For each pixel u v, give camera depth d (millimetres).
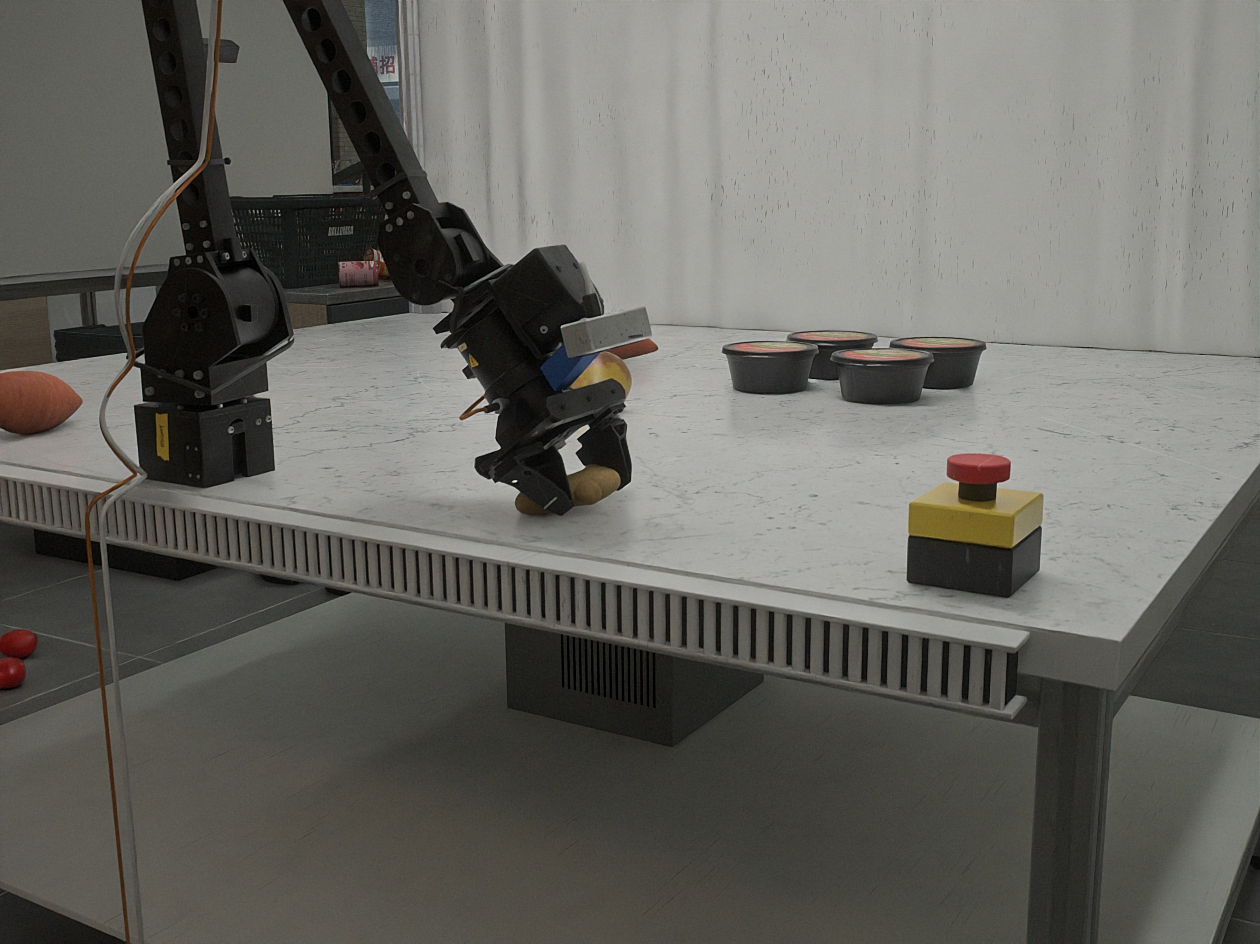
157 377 1182
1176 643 2916
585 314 1054
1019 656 806
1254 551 3600
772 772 1781
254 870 1546
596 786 1747
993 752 1834
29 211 3704
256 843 1609
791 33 2171
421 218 1073
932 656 803
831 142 2174
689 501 1111
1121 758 1810
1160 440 1333
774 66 2194
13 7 3604
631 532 1018
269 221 3848
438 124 2571
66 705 2037
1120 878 1506
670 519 1054
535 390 1073
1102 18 1930
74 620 3157
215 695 2069
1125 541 977
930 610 832
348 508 1102
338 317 3753
